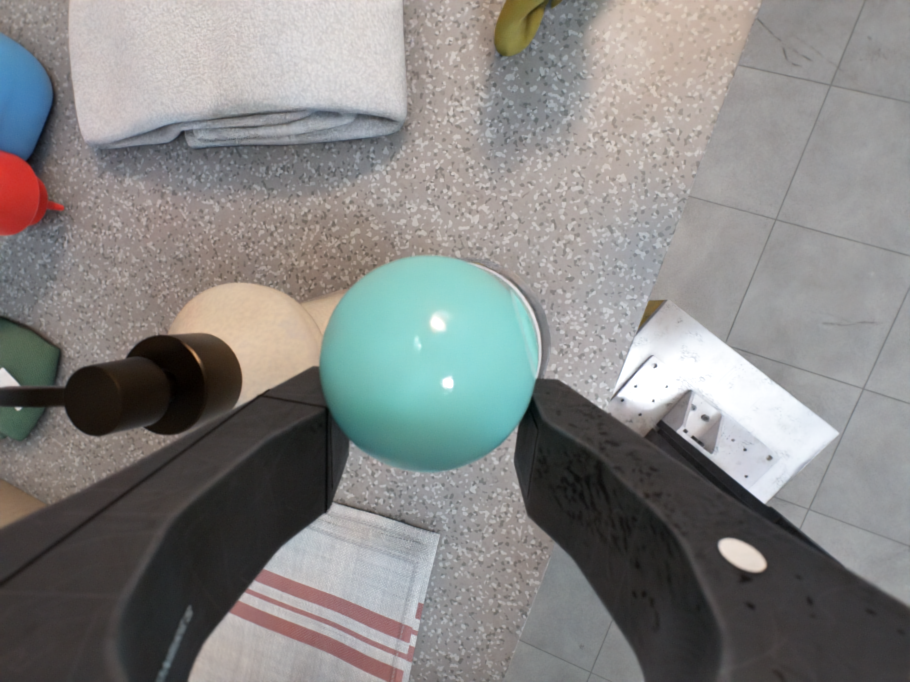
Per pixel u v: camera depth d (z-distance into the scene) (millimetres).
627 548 67
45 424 328
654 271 241
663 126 236
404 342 66
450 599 276
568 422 84
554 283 252
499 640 271
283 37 216
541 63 246
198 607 60
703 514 61
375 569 276
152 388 111
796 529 340
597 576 75
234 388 134
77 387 105
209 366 125
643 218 241
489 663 274
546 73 246
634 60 237
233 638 301
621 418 658
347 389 69
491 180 255
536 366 90
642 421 653
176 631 54
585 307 250
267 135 262
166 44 235
